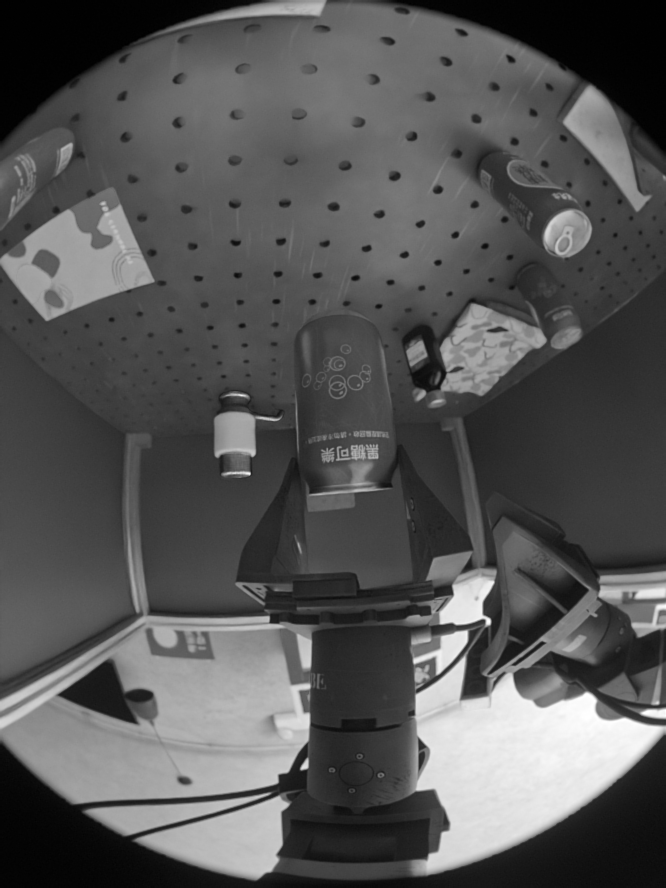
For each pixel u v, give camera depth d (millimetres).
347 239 262
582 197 133
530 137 90
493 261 284
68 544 376
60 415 395
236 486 787
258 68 53
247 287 316
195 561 698
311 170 172
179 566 683
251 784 627
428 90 75
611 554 364
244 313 363
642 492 303
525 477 674
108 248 189
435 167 163
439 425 983
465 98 73
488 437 832
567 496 522
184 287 289
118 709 786
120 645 404
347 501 809
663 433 251
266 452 834
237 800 458
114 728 736
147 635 1115
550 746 424
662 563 213
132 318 311
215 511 754
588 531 445
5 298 150
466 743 809
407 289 349
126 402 538
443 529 122
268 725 1058
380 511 848
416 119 111
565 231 116
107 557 522
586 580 94
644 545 275
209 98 73
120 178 118
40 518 304
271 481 812
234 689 1117
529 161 121
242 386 574
